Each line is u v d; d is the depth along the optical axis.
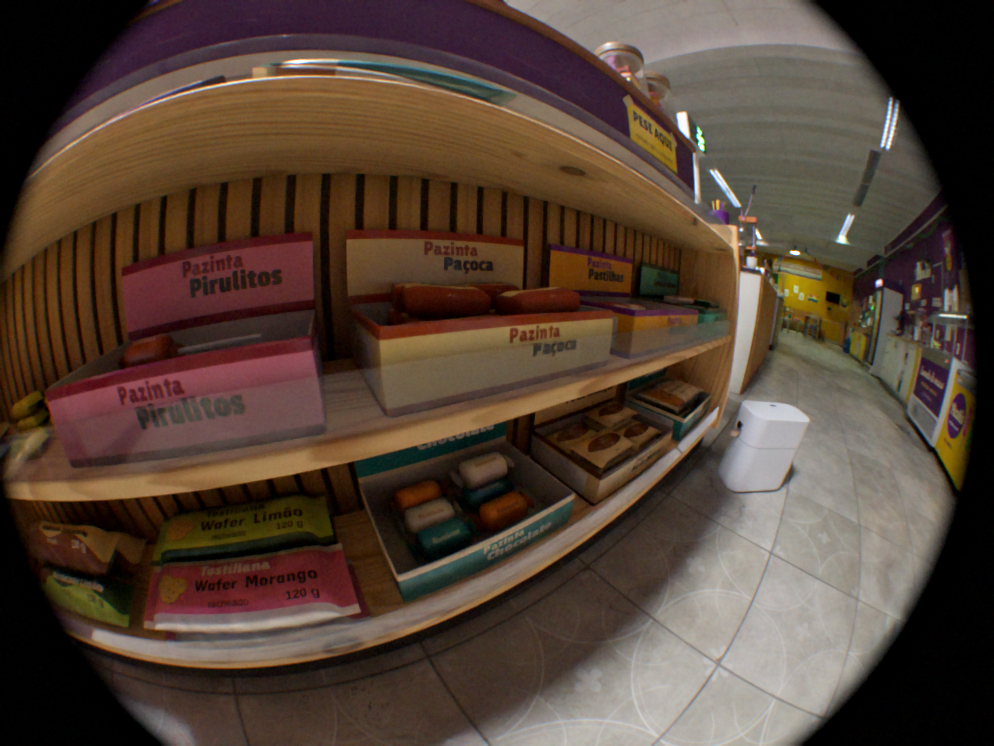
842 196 1.764
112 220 0.083
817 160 1.511
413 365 0.139
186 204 0.126
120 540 0.095
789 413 0.711
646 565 0.612
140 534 0.135
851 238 2.715
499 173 0.212
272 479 0.230
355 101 0.092
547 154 0.165
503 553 0.224
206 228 0.144
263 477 0.103
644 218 0.311
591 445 0.321
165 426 0.078
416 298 0.176
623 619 0.471
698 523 0.717
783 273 3.957
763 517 0.651
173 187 0.106
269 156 0.125
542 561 0.230
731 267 0.419
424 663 0.393
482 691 0.338
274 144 0.112
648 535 0.714
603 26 1.205
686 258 0.500
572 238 0.336
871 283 2.920
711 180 3.969
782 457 0.704
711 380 0.496
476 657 0.416
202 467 0.086
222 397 0.093
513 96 0.142
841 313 5.587
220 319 0.164
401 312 0.212
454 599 0.192
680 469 1.000
